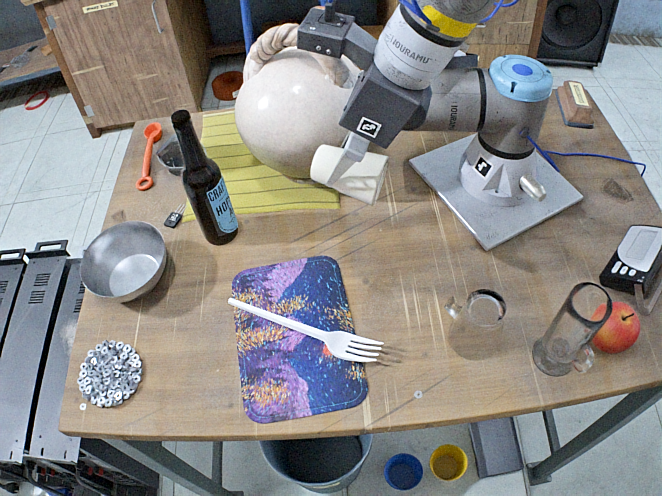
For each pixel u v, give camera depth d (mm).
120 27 1811
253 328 640
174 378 603
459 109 617
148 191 813
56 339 1048
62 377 987
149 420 568
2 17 2317
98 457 954
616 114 2153
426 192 768
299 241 725
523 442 1289
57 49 1848
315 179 569
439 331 621
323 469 1290
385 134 455
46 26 1748
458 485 1235
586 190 752
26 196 2066
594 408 1322
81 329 653
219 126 903
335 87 655
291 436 561
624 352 575
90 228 1905
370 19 2626
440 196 754
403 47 382
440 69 401
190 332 643
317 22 413
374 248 709
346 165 497
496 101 608
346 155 470
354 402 570
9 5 2268
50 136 2337
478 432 1321
